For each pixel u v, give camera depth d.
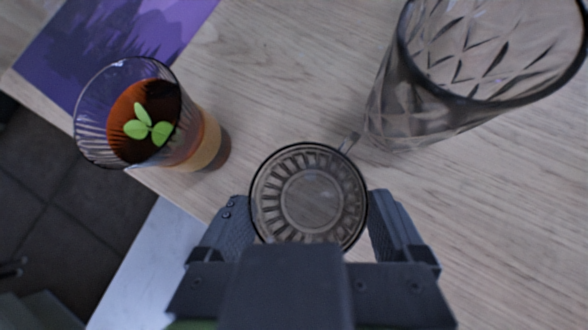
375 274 0.072
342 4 0.257
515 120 0.205
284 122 0.239
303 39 0.255
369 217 0.133
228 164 0.239
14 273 1.091
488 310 0.180
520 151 0.199
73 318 1.014
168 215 0.305
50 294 1.062
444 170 0.206
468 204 0.197
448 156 0.207
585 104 0.199
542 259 0.181
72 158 1.204
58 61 0.302
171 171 0.247
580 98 0.200
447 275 0.189
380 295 0.066
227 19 0.277
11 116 1.332
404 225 0.096
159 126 0.155
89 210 1.125
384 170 0.214
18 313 0.871
